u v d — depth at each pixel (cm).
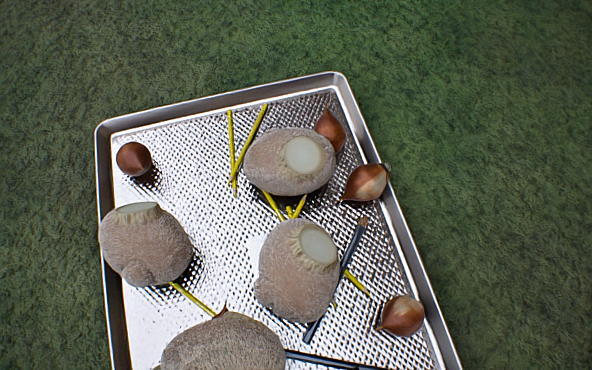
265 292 36.3
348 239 43.9
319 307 36.3
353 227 44.5
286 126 50.3
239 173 47.4
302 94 52.5
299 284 35.6
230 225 44.5
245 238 43.9
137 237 37.1
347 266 42.6
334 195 46.2
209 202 45.8
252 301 41.0
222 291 41.3
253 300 41.0
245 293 41.3
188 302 40.9
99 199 43.6
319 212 45.3
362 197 43.6
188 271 42.3
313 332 38.2
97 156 46.0
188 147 48.9
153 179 47.0
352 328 39.8
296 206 45.6
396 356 38.6
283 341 39.2
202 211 45.3
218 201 45.8
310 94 52.5
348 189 44.0
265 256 37.3
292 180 40.6
